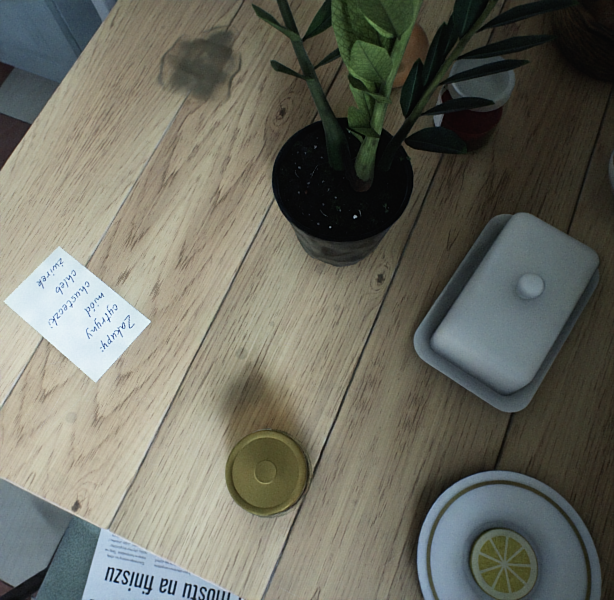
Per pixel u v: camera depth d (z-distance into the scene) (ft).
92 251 1.755
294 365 1.615
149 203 1.804
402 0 0.813
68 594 2.288
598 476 1.491
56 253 1.753
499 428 1.540
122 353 1.641
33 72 4.730
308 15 2.043
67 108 1.937
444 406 1.564
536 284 1.415
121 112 1.925
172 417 1.575
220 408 1.580
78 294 1.705
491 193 1.780
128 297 1.699
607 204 1.756
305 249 1.685
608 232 1.724
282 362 1.618
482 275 1.496
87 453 1.549
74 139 1.894
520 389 1.549
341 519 1.474
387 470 1.512
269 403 1.580
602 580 1.409
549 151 1.825
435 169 1.817
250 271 1.715
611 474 1.492
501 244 1.524
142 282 1.714
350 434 1.546
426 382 1.587
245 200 1.798
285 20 1.067
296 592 1.420
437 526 1.408
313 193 1.474
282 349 1.631
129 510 1.497
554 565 1.388
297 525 1.473
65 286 1.715
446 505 1.416
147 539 1.472
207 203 1.798
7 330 1.675
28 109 4.947
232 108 1.917
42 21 3.945
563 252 1.505
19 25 4.131
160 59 1.996
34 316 1.686
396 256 1.718
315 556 1.447
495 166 1.812
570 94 1.896
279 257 1.728
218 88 1.947
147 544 1.468
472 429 1.541
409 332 1.637
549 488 1.424
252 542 1.462
